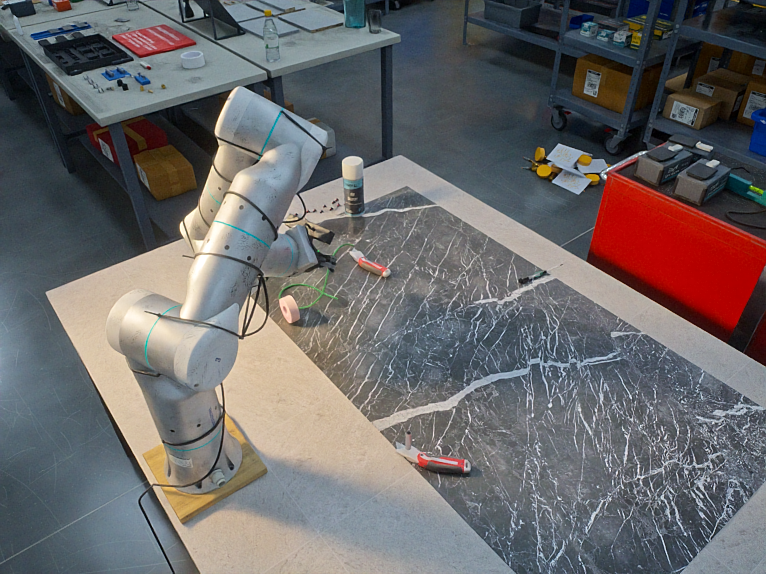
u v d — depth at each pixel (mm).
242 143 1055
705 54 4043
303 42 3017
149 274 1798
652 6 3249
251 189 1010
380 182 2179
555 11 5418
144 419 1389
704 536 1149
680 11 3208
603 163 3716
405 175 2214
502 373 1475
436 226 1958
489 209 2033
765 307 1609
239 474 1255
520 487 1238
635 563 1113
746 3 3530
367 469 1280
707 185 1726
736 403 1391
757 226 1675
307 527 1183
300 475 1271
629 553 1128
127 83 2652
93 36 3064
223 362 1011
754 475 1247
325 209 2050
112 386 1467
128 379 1483
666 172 1832
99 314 1666
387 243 1891
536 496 1222
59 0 3540
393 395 1429
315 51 2913
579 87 3948
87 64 2767
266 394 1440
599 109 3841
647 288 1978
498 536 1159
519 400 1410
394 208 2043
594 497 1218
